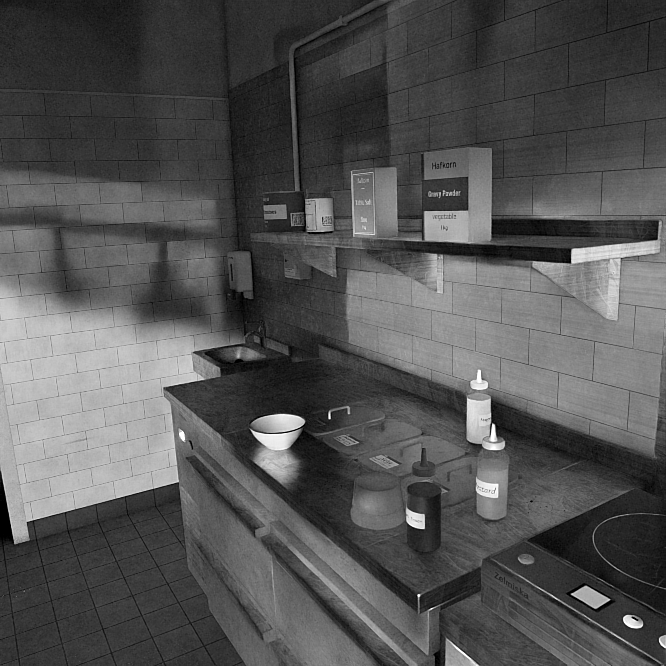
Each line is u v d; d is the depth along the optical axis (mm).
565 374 1526
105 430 3017
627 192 1311
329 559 1315
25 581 2570
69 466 2951
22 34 2556
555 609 815
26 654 2127
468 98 1673
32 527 2900
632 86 1264
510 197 1598
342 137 2237
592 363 1452
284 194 2180
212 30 2980
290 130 2566
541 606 837
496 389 1743
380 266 2148
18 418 2794
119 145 2839
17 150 2618
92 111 2753
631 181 1299
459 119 1715
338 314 2442
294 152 2517
